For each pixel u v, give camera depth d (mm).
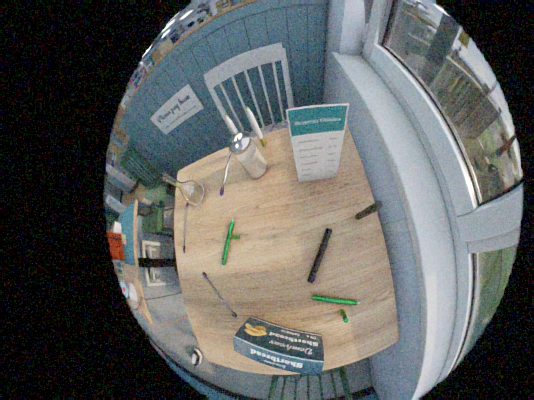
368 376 654
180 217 346
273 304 293
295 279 313
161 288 808
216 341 240
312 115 215
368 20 285
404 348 291
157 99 352
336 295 302
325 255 329
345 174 385
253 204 362
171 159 808
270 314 285
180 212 350
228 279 305
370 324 275
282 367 164
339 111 214
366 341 259
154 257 907
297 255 329
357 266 321
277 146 409
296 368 165
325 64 622
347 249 333
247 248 331
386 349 444
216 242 331
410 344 262
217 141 917
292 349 195
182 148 788
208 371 544
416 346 227
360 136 501
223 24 266
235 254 325
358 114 467
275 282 310
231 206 360
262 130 770
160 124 494
